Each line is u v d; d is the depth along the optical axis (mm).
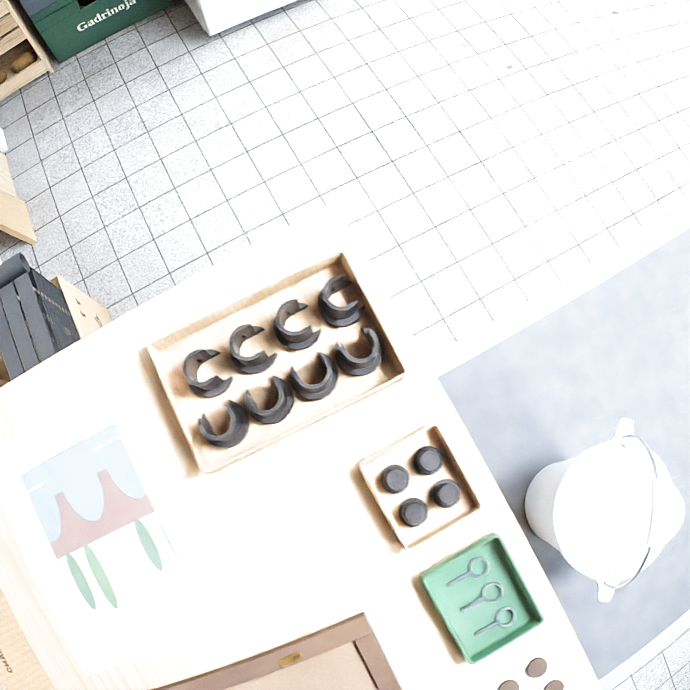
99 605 472
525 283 1304
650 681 1101
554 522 930
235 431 476
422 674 458
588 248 1321
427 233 1331
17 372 848
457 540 483
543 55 1441
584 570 936
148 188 1366
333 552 482
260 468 498
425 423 504
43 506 491
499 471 1217
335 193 1354
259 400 506
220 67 1438
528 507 1172
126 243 1337
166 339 498
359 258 535
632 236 1327
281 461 499
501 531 483
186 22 1478
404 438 482
